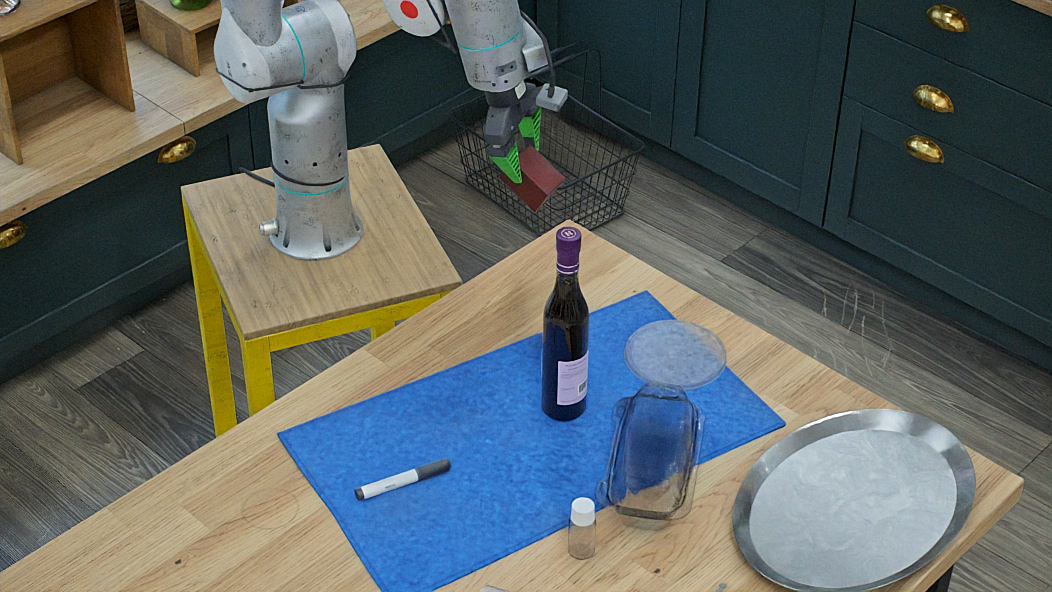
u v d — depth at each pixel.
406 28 2.461
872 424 2.423
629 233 4.224
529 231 4.225
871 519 2.285
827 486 2.332
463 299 2.640
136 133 3.681
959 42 3.552
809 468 2.359
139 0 3.895
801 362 2.537
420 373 2.506
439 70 4.322
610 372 2.507
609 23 4.285
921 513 2.295
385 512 2.283
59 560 2.213
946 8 3.531
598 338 2.567
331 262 2.864
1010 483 2.347
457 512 2.285
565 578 2.203
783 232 4.236
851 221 4.000
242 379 3.787
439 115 4.390
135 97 3.791
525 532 2.259
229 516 2.278
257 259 2.867
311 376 3.798
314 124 2.724
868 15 3.688
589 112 4.559
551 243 2.754
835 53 3.801
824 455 2.379
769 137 4.074
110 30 3.641
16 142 3.547
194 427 3.666
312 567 2.211
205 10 3.852
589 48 4.380
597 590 2.188
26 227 3.548
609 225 4.249
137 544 2.237
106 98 3.787
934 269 3.886
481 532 2.258
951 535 2.247
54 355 3.840
